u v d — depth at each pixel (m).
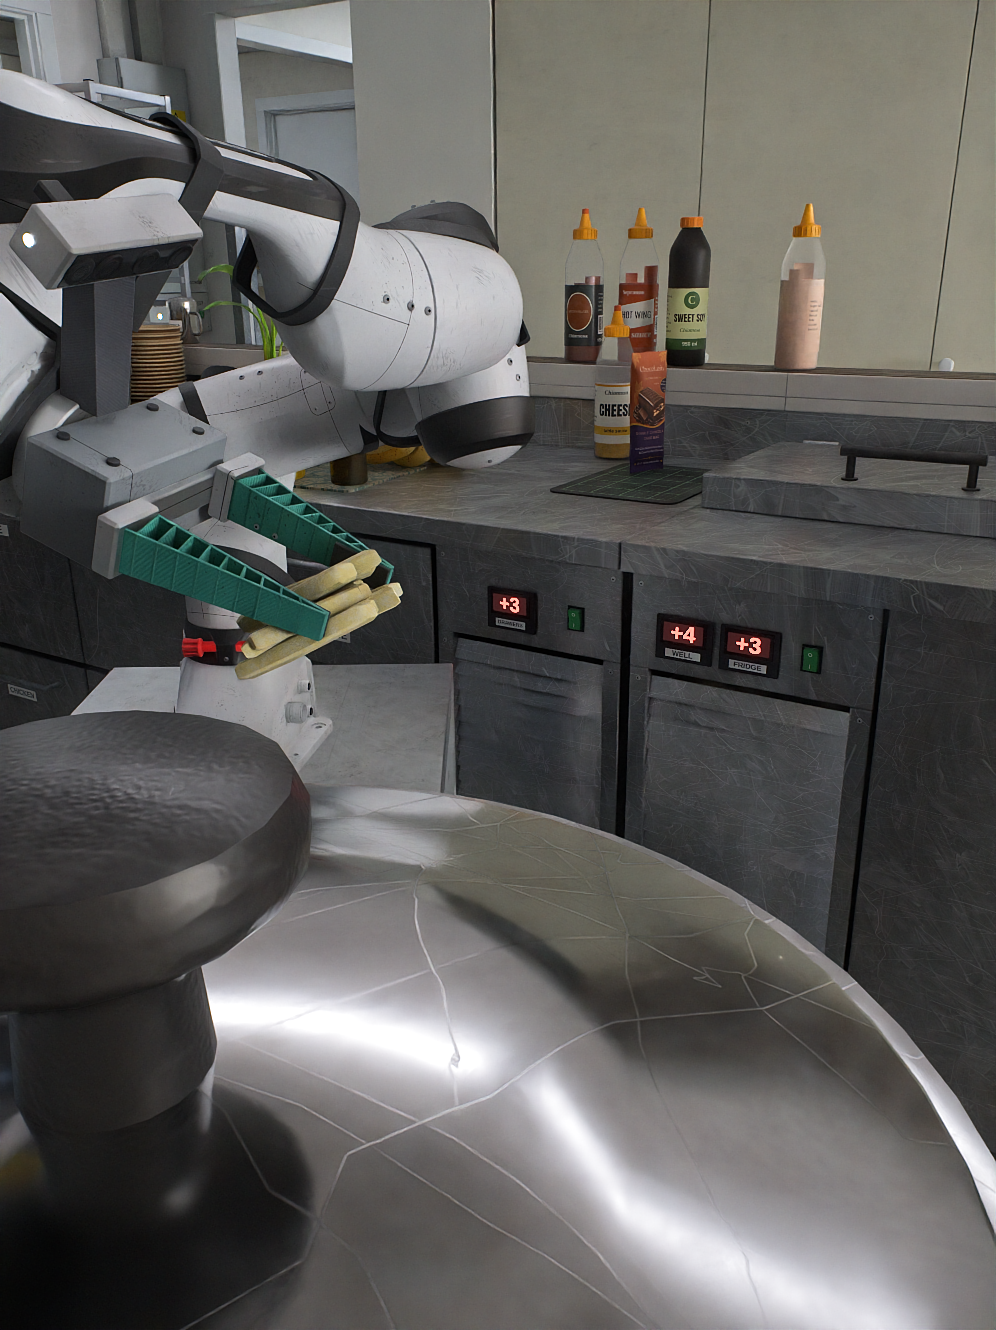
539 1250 0.076
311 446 1.073
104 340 0.516
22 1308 0.071
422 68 3.128
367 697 1.363
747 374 1.943
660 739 1.552
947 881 1.379
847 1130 0.095
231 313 4.540
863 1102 0.098
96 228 0.475
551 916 0.117
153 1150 0.082
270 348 2.119
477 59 3.034
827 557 1.364
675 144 2.823
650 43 2.783
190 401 1.034
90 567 0.525
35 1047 0.083
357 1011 0.098
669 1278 0.076
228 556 0.508
